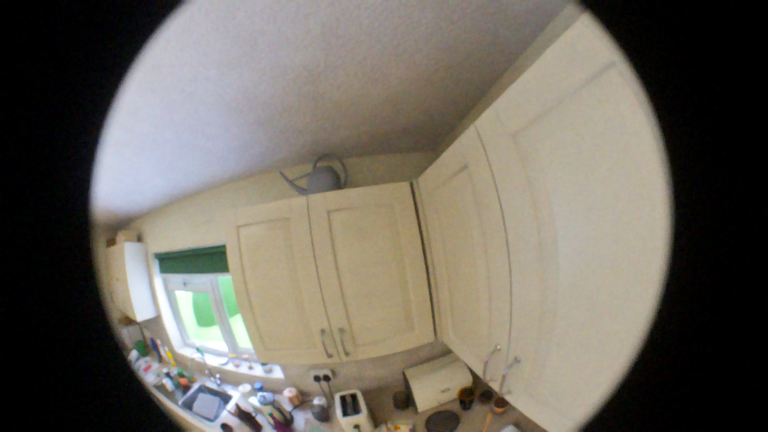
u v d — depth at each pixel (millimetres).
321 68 380
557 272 177
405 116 707
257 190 921
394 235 687
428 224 673
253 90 364
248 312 541
